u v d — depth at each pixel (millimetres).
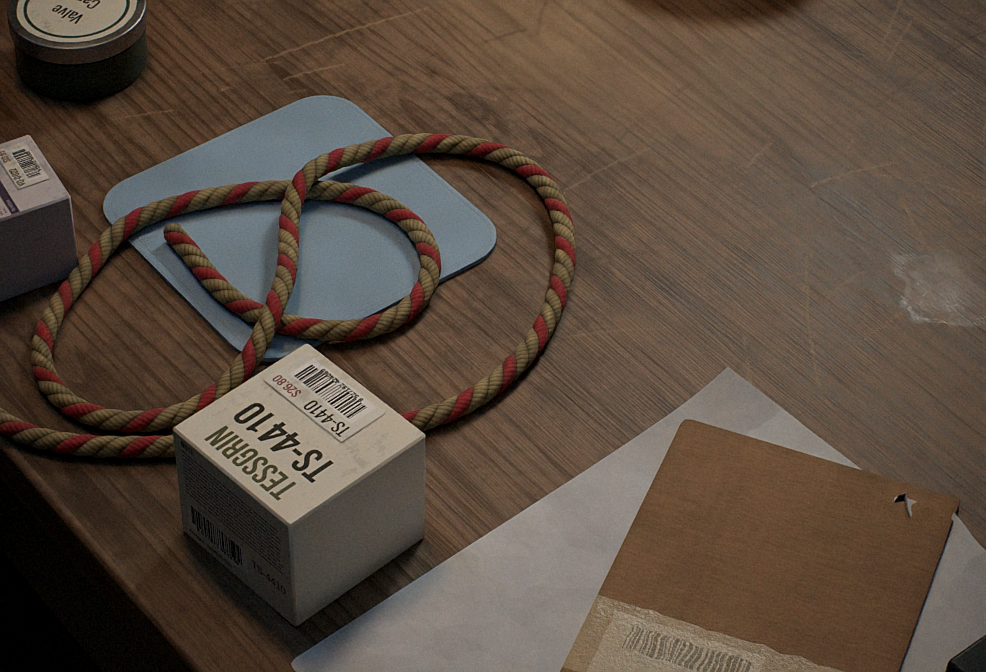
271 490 1102
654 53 1465
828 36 1483
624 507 1199
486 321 1293
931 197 1376
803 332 1293
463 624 1143
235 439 1124
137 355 1267
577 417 1244
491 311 1298
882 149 1405
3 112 1409
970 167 1396
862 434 1240
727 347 1283
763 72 1454
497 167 1384
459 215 1348
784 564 1171
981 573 1170
